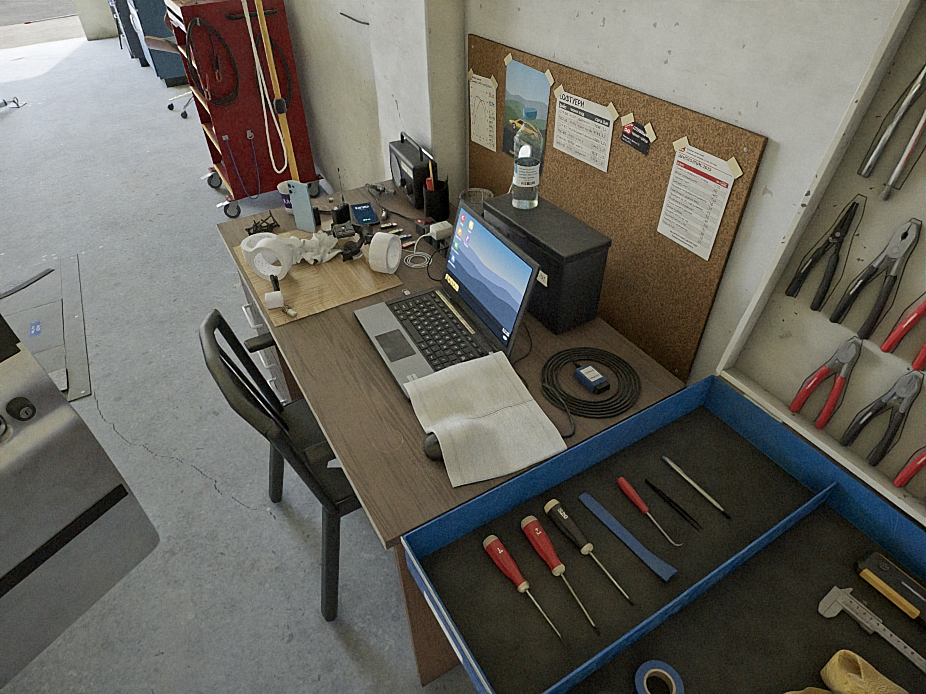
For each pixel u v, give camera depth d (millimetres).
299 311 1428
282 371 1728
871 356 854
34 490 1085
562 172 1502
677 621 790
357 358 1289
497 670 746
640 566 855
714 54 1018
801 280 915
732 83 1008
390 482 1026
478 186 1917
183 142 4467
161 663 1484
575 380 1221
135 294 2828
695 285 1237
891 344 815
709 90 1054
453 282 1408
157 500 1883
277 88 1868
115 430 2127
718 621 788
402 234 1724
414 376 1209
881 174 797
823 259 889
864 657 743
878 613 788
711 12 993
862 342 862
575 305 1310
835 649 753
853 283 858
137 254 3132
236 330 2586
